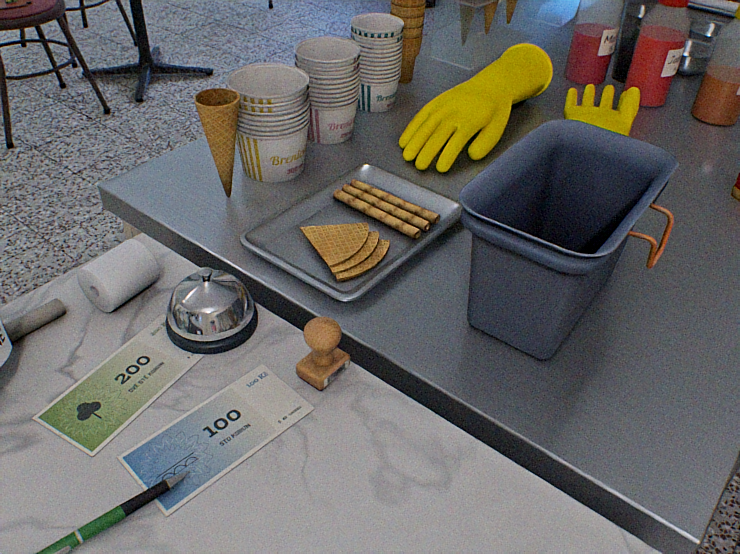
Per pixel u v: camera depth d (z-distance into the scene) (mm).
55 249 2152
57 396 547
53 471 492
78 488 482
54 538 452
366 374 577
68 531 456
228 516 469
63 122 2828
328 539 458
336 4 4150
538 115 981
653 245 532
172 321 586
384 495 486
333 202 780
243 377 569
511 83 919
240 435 522
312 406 547
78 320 617
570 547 459
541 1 1405
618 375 585
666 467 512
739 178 807
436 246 723
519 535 465
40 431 520
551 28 1276
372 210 749
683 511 483
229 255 700
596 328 631
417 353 598
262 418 536
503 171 589
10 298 1964
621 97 979
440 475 501
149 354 586
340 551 452
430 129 869
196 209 763
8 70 3228
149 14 3903
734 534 1450
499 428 542
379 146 892
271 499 481
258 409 543
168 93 3080
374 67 920
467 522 472
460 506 481
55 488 482
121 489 483
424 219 752
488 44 1199
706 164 884
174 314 583
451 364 589
